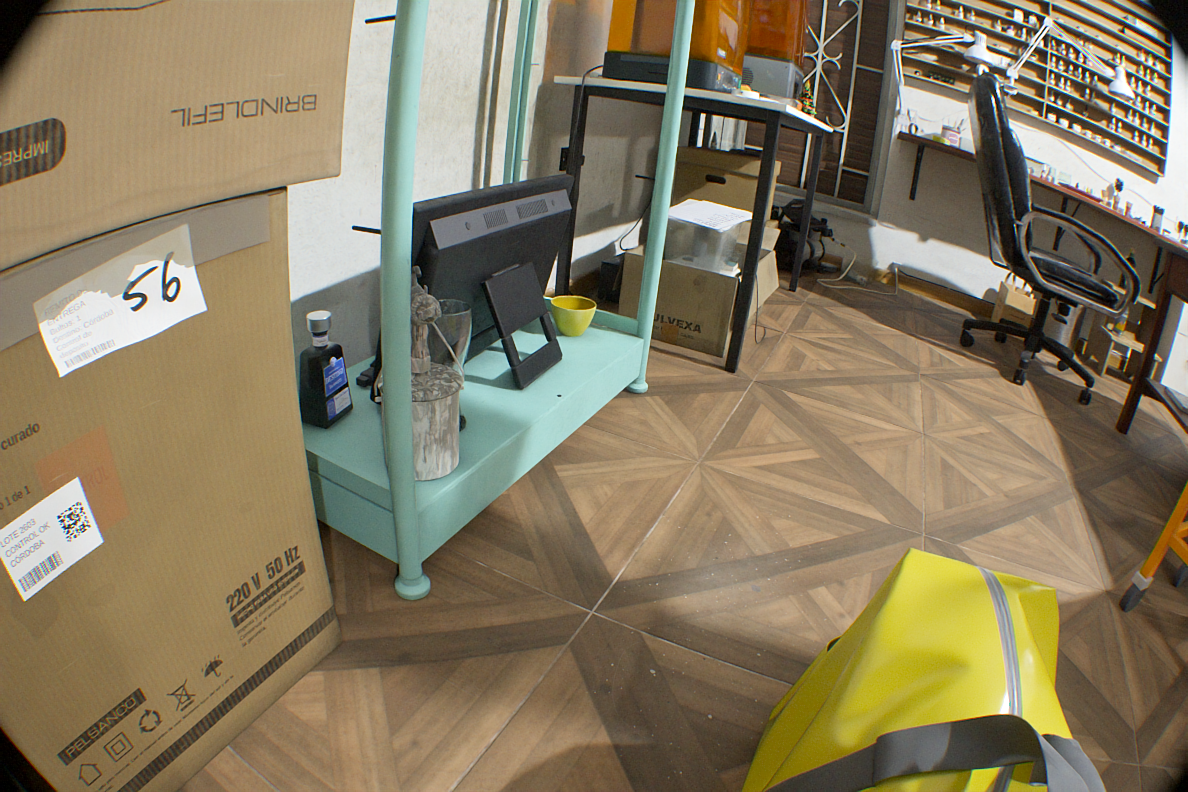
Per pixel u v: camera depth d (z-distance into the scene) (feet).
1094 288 5.516
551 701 2.348
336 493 2.768
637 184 7.577
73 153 0.893
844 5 8.784
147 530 1.404
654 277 4.514
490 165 4.780
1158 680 2.246
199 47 1.081
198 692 1.658
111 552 1.283
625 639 2.699
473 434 3.261
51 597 1.079
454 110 4.136
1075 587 3.096
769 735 1.979
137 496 1.355
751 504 3.739
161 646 1.488
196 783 1.629
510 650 2.569
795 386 5.407
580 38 5.250
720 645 2.705
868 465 4.296
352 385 3.599
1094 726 2.075
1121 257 5.018
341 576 2.808
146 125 1.051
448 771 1.980
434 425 2.731
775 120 4.461
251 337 1.640
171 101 1.085
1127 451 5.112
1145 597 2.946
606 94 4.979
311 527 2.113
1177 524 2.484
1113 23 5.785
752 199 7.198
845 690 1.410
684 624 2.812
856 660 1.462
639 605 2.903
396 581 2.766
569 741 2.179
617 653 2.620
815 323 7.162
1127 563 3.308
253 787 1.705
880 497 3.928
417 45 1.715
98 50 0.824
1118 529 3.717
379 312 4.185
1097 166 7.190
